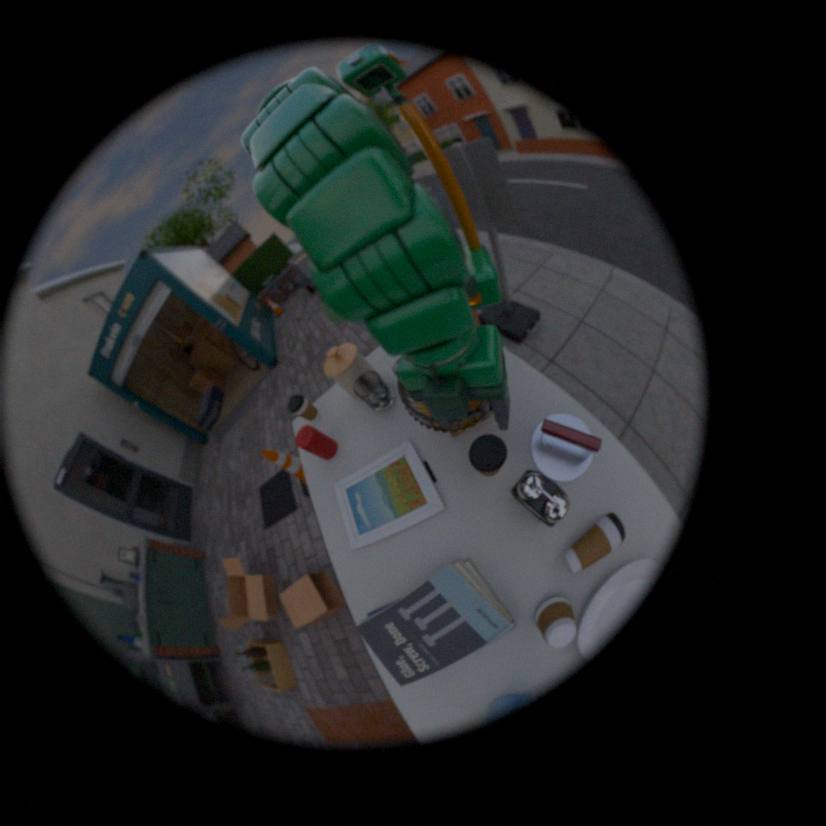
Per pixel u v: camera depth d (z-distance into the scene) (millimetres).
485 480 362
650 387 459
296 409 669
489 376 148
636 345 573
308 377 2365
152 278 1681
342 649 726
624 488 167
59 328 1448
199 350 4057
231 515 1931
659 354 430
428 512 380
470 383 165
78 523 888
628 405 550
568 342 929
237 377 3916
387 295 119
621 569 92
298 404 666
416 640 203
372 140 63
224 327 2447
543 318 1105
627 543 115
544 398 357
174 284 1861
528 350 1096
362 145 66
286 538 1412
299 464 1406
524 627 156
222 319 2375
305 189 92
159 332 3772
